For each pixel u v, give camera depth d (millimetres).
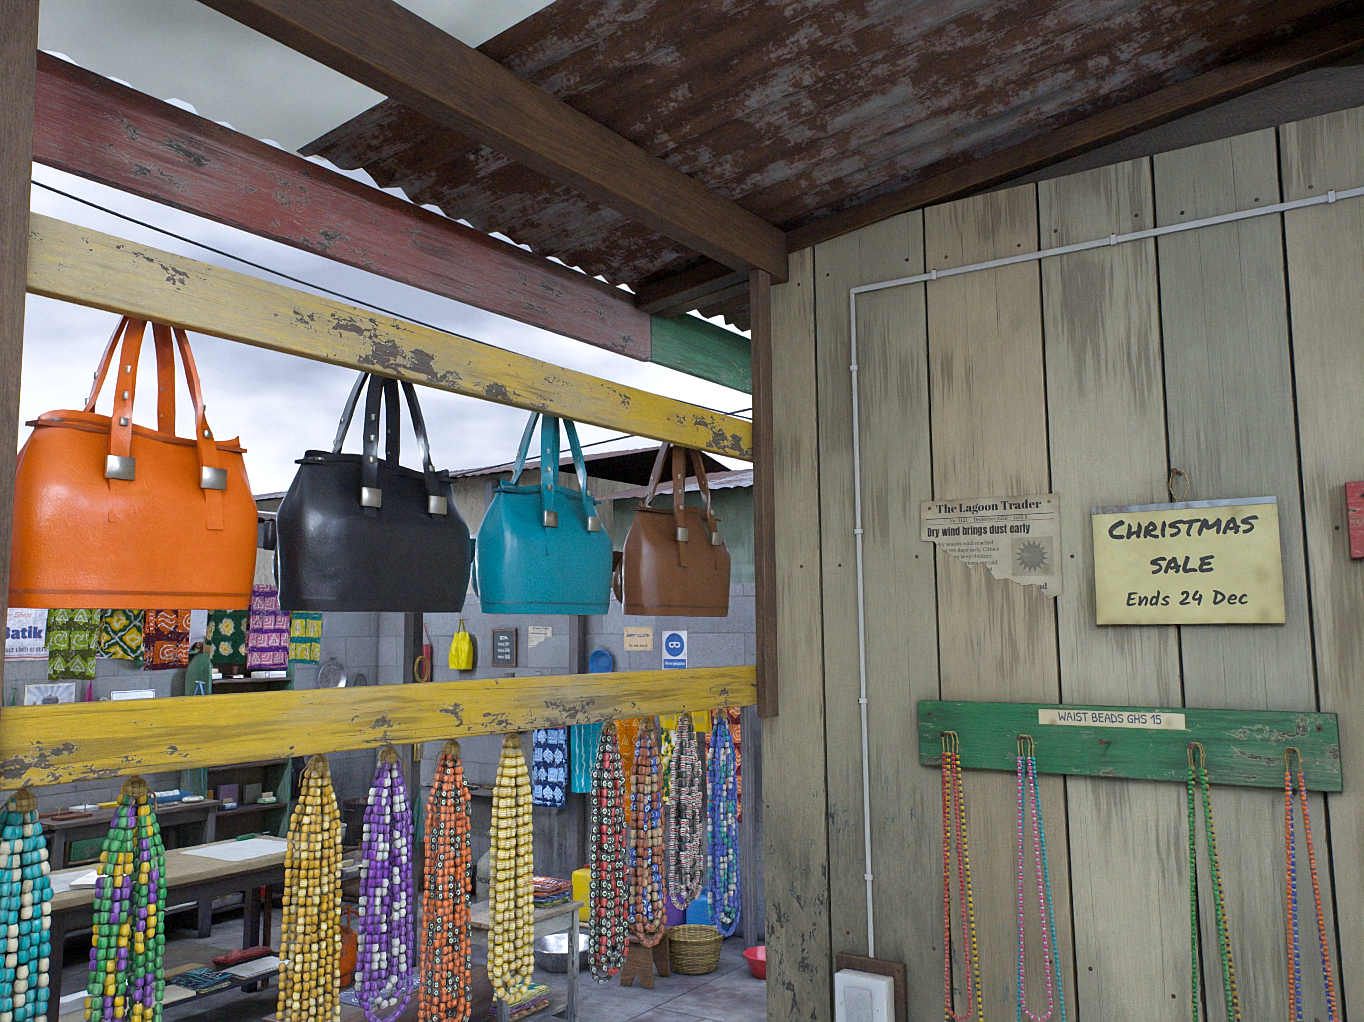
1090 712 1663
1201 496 1627
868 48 1521
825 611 1942
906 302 1910
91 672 5205
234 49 1367
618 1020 5640
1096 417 1717
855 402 1938
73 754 960
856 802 1879
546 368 1502
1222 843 1574
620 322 2181
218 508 1104
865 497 1919
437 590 1332
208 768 7668
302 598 1206
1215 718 1572
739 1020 5627
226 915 7886
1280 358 1587
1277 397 1585
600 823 1620
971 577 1802
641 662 7763
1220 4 1541
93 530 1004
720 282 2138
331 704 1179
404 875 1295
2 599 904
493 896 1431
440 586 1336
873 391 1929
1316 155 1585
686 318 2376
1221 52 1669
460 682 1333
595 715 1535
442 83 1346
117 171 1363
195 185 1447
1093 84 1701
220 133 1483
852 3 1438
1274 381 1589
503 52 1454
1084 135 1761
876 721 1872
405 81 1299
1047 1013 1631
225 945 7117
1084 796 1679
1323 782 1495
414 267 1747
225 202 1481
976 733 1755
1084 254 1750
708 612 1814
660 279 2224
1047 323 1772
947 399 1851
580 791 7695
